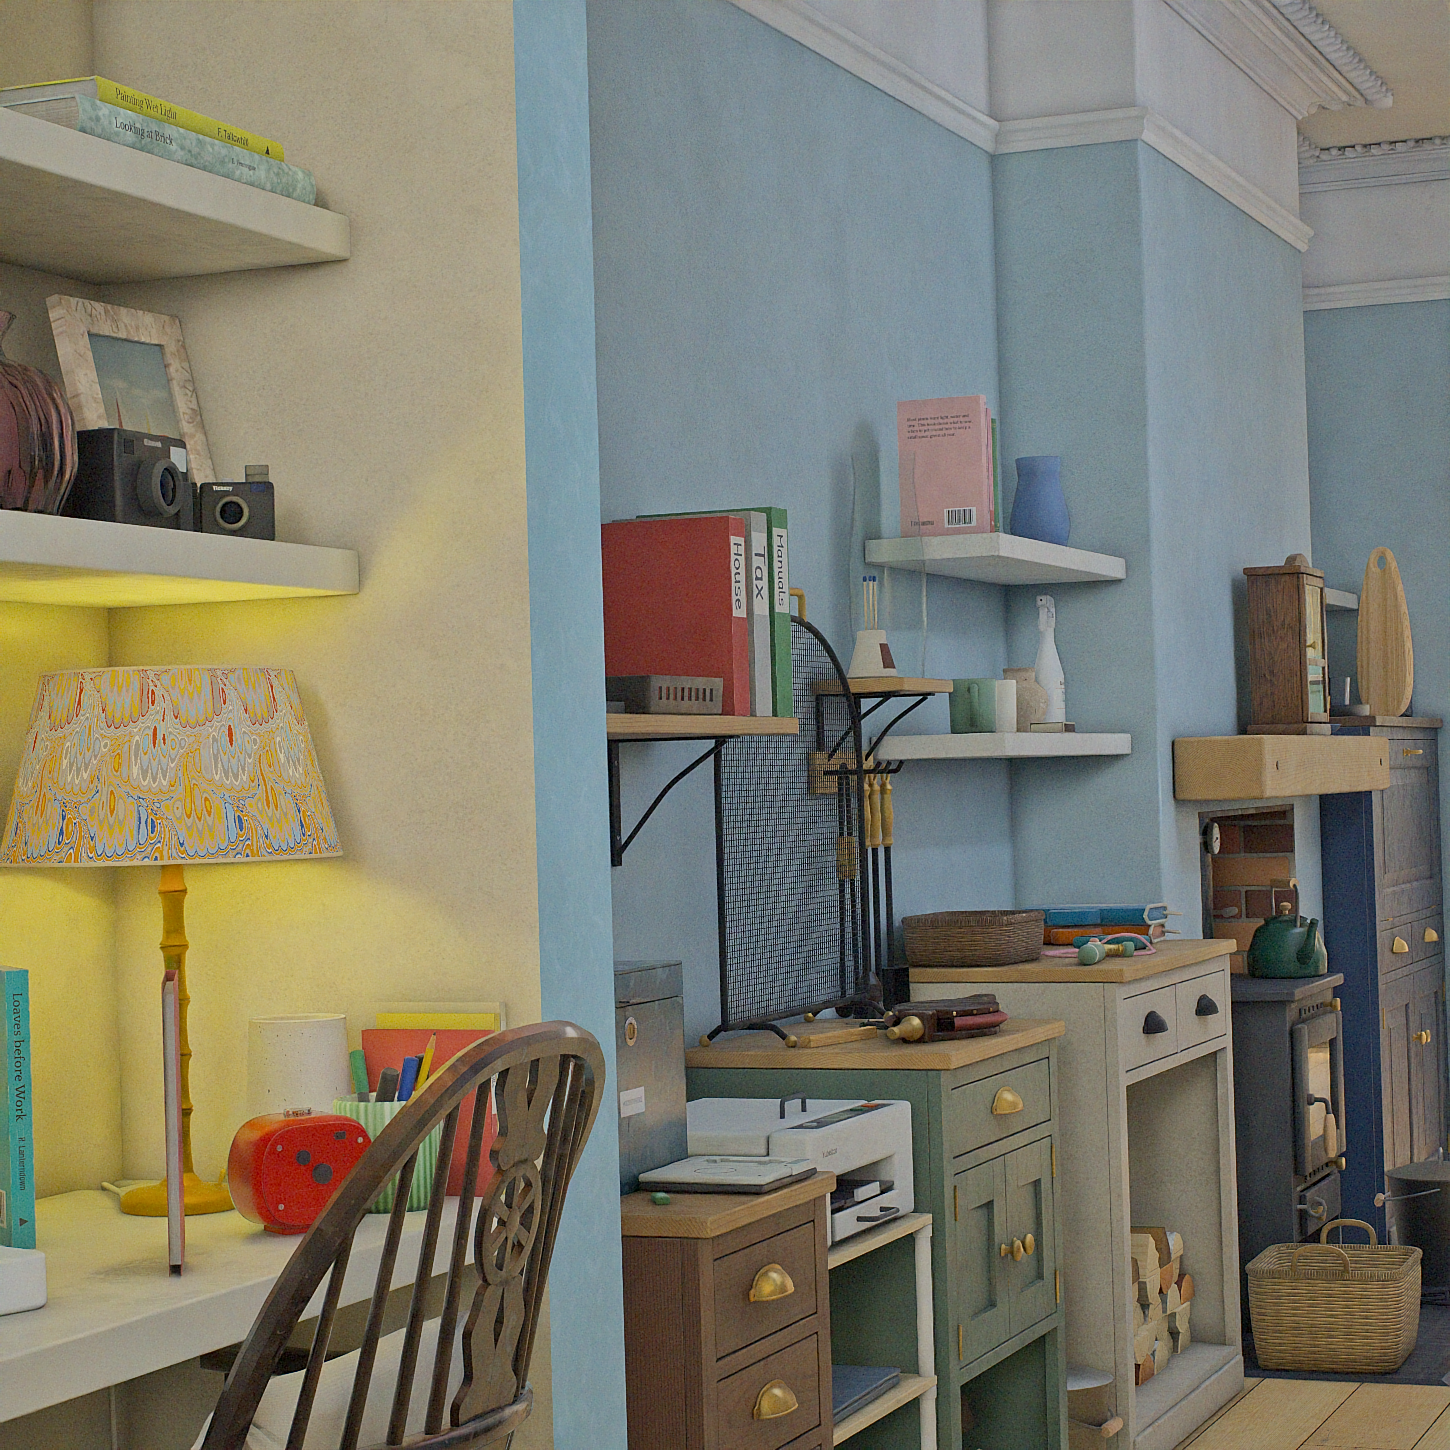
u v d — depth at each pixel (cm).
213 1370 287.5
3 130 253.0
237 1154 273.3
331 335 307.3
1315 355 827.9
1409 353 818.2
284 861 309.1
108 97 269.0
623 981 368.6
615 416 436.5
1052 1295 478.1
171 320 312.6
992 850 592.1
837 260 523.4
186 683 281.9
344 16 306.9
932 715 561.6
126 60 316.9
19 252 296.9
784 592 433.7
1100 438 598.3
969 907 577.8
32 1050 302.6
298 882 308.4
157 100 277.0
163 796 278.8
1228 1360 576.5
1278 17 657.6
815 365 511.8
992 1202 452.5
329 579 300.2
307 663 308.2
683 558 417.9
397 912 304.1
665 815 448.0
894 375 548.6
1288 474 711.5
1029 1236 458.9
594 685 311.8
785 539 434.8
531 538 299.5
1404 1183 689.0
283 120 309.6
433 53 303.0
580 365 311.3
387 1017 300.0
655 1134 375.7
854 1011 505.0
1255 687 651.1
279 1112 293.8
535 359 301.7
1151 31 607.4
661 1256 348.5
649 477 446.8
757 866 456.9
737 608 417.3
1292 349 720.5
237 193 286.8
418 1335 237.4
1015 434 605.0
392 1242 233.2
